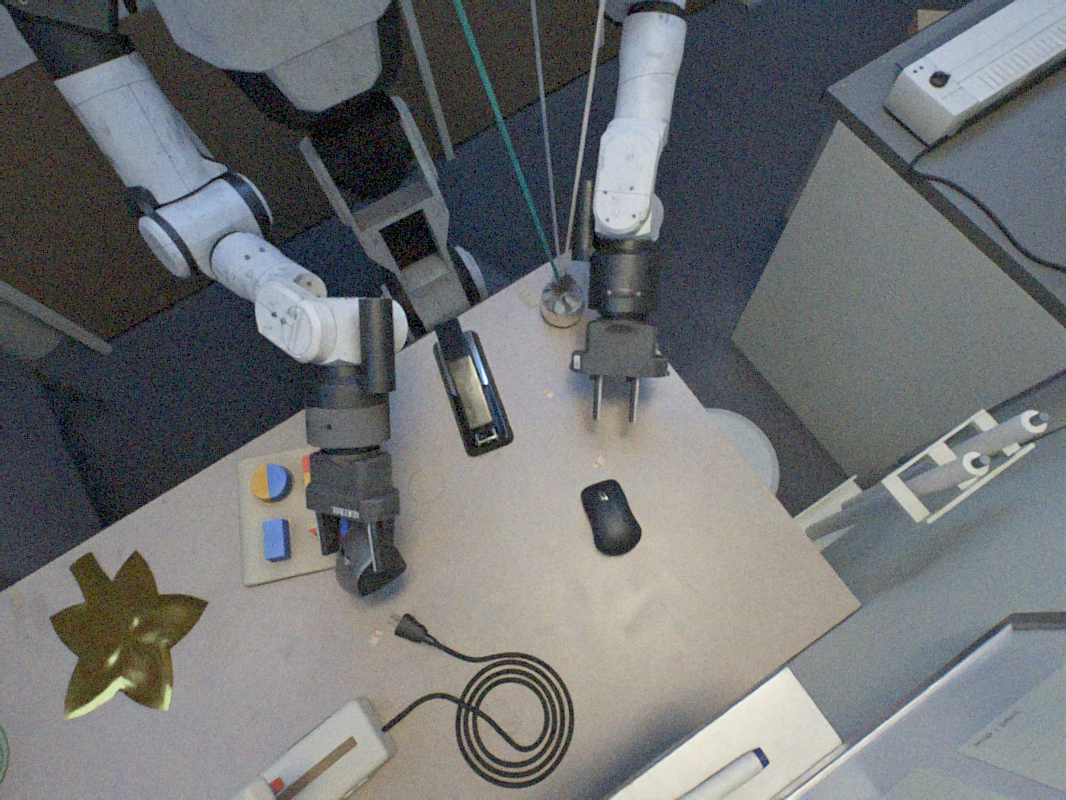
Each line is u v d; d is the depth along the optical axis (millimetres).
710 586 812
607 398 907
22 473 1367
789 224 1353
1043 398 1029
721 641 789
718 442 875
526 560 839
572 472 875
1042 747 290
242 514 868
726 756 426
